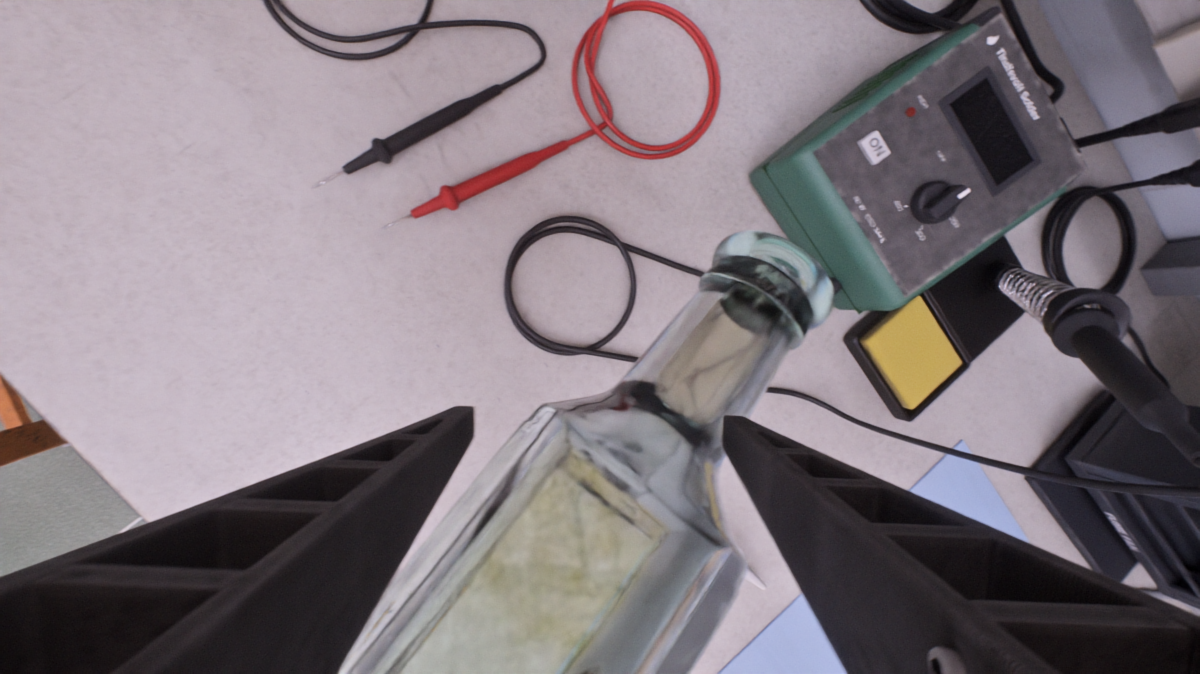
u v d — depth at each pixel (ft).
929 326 1.435
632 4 1.273
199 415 1.135
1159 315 1.674
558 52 1.264
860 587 0.181
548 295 1.279
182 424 1.129
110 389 1.100
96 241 1.086
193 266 1.123
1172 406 0.855
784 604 1.436
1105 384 0.981
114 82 1.083
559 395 1.292
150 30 1.093
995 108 1.138
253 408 1.155
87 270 1.085
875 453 1.479
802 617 1.441
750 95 1.368
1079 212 1.596
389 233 1.201
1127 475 1.349
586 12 1.275
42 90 1.059
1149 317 1.666
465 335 1.242
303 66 1.154
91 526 3.663
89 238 1.083
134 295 1.103
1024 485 1.588
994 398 1.555
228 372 1.143
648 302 1.330
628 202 1.311
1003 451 1.568
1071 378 1.611
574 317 1.293
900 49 1.453
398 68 1.193
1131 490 0.809
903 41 1.454
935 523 0.206
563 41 1.266
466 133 1.228
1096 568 1.611
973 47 1.121
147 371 1.112
